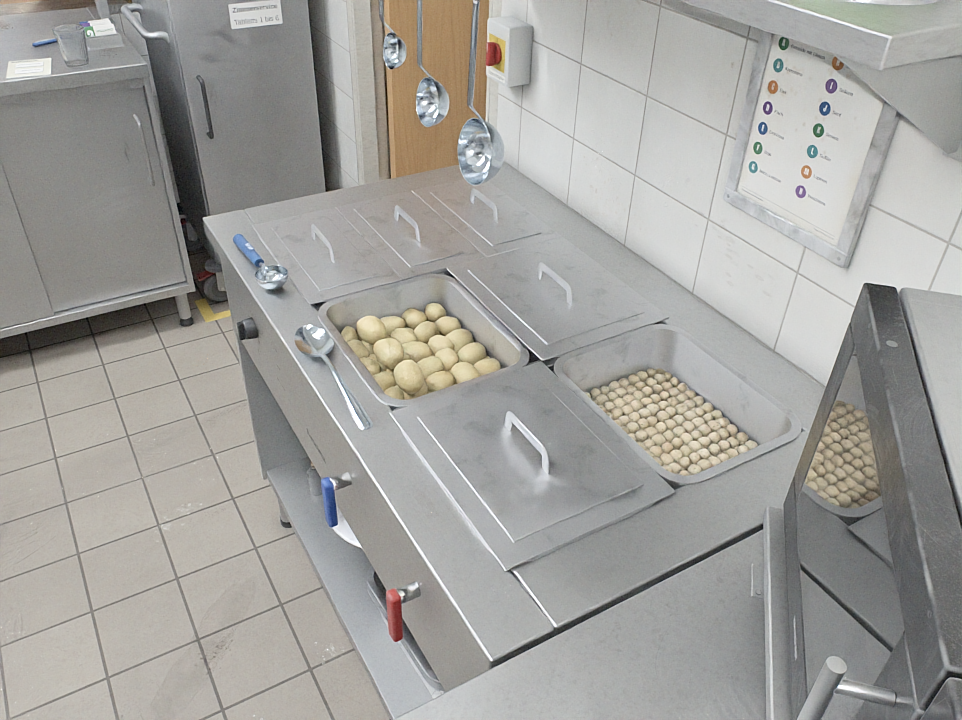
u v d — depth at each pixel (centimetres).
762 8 79.3
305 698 179.4
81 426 247.3
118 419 250.3
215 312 298.4
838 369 77.3
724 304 142.1
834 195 115.3
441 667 112.9
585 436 115.4
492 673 86.5
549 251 157.5
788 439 117.0
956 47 74.3
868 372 67.0
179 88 257.7
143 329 288.5
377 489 107.7
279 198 286.1
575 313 140.5
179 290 278.8
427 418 117.4
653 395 135.3
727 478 110.9
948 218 102.5
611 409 132.7
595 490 107.0
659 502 106.9
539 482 107.8
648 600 94.5
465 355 138.6
